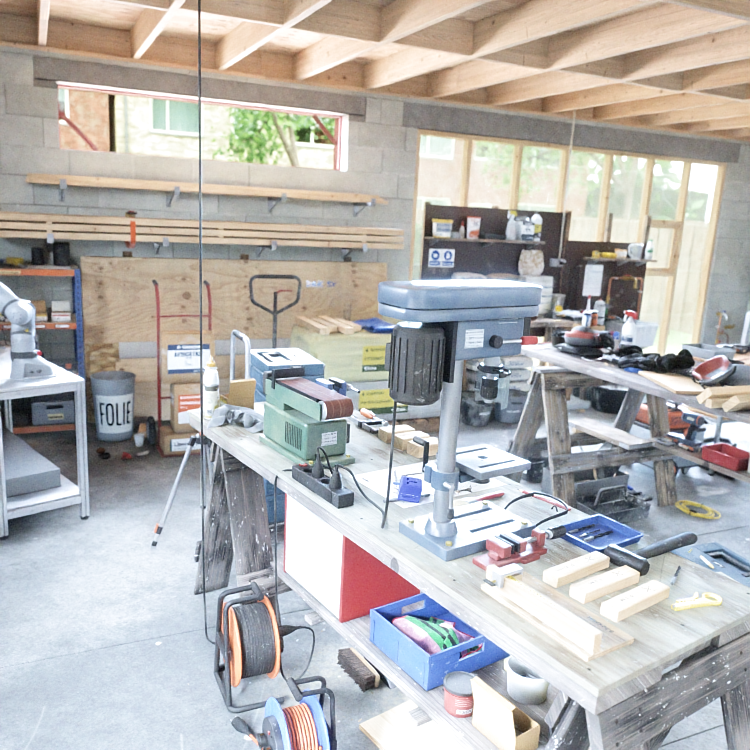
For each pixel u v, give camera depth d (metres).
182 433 4.980
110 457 4.867
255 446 2.613
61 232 4.916
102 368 5.418
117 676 2.646
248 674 2.505
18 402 5.440
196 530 3.855
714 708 2.648
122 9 4.687
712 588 1.759
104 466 4.699
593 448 5.625
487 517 2.023
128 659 2.747
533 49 4.802
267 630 2.514
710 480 5.050
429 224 6.449
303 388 2.468
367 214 6.267
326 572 2.529
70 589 3.213
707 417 5.153
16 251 5.211
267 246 5.623
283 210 5.953
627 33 4.208
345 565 2.432
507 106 6.713
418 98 6.231
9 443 4.288
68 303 5.156
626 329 4.615
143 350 5.501
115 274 5.403
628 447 4.348
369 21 4.307
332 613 2.533
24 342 3.662
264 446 2.619
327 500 2.154
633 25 4.164
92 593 3.190
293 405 2.462
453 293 1.662
